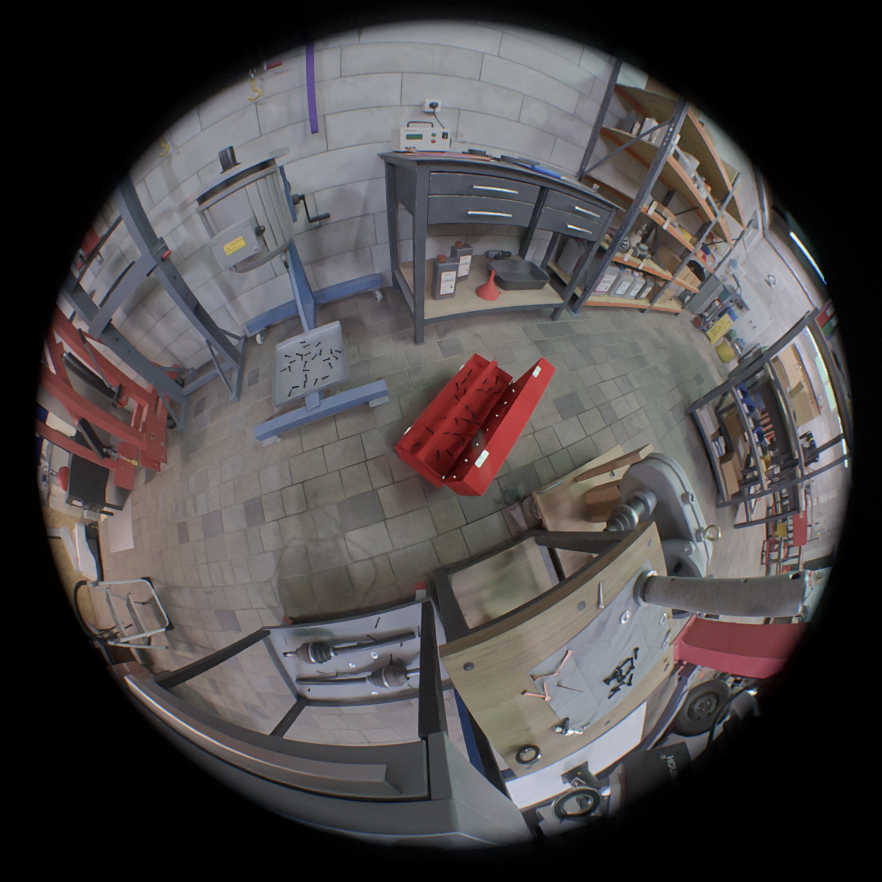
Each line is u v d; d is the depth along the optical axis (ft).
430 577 2.541
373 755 0.237
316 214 2.237
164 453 2.166
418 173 1.252
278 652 1.555
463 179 1.404
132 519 1.754
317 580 2.366
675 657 1.706
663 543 1.206
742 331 6.337
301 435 3.026
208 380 2.981
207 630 1.579
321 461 2.926
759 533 2.753
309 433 3.047
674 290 6.747
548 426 3.395
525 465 3.149
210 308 2.493
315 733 1.192
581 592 0.809
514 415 2.076
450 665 0.671
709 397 3.084
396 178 1.998
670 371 4.424
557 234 3.742
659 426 3.670
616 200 2.724
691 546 0.917
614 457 2.838
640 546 0.891
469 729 1.025
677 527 1.250
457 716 1.711
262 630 1.549
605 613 0.759
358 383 3.392
